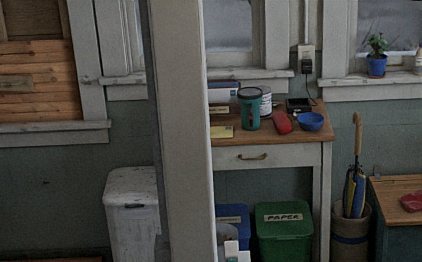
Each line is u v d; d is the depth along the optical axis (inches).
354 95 129.13
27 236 140.62
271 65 125.82
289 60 126.37
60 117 129.59
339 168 136.49
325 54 125.30
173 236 64.19
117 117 129.99
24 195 136.48
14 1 122.26
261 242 127.68
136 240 125.64
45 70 125.48
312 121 120.12
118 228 124.34
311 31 124.15
